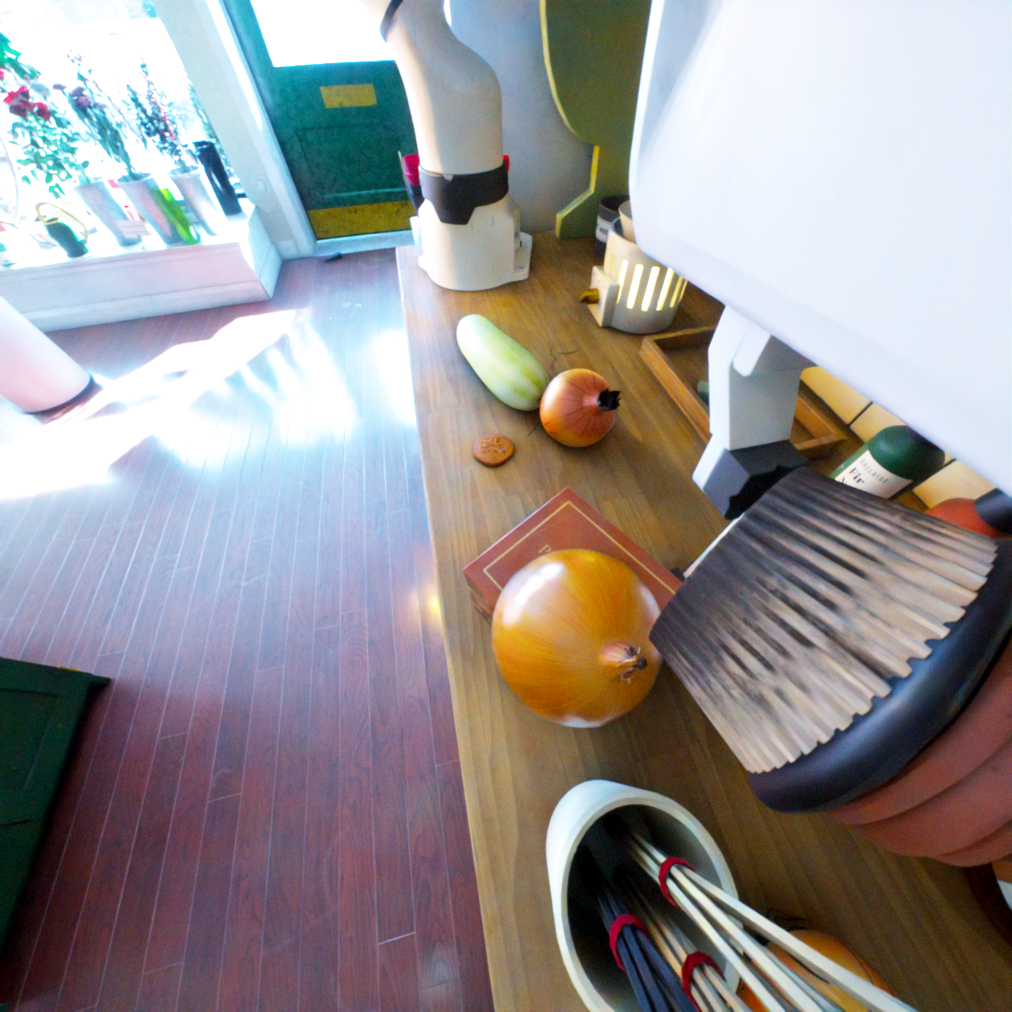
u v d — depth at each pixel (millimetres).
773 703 58
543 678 136
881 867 205
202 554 1249
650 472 367
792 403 86
